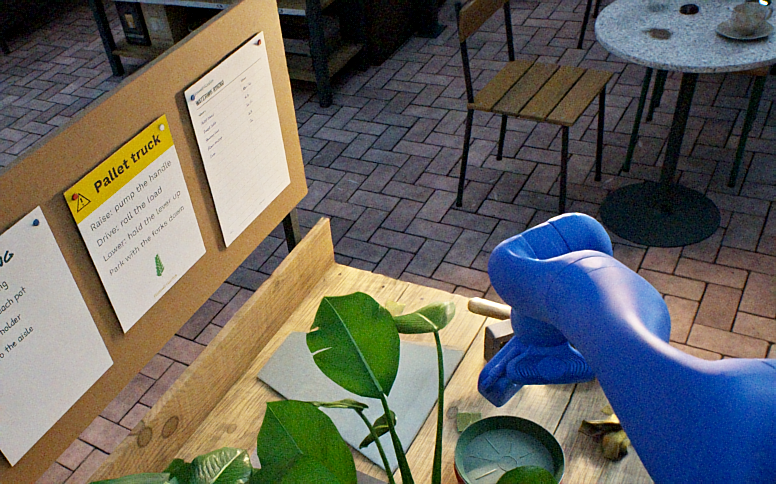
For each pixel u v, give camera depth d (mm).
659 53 2148
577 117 2475
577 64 3645
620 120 3238
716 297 2404
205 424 1346
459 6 2447
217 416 1355
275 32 1236
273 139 1315
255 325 1409
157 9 4092
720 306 2374
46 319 988
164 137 1079
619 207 2787
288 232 1508
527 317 742
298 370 1399
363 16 3789
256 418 1336
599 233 641
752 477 341
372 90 3810
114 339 1117
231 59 1156
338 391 1345
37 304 968
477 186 3061
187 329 2728
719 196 2759
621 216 2748
